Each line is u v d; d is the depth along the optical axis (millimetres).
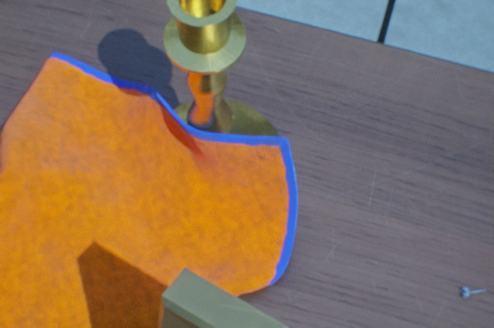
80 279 565
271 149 555
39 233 576
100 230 582
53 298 557
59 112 617
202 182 591
